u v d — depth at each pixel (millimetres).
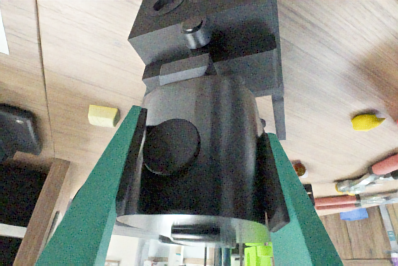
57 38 188
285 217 57
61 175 419
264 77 119
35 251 351
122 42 189
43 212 380
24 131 312
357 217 2699
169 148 64
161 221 67
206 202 56
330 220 3037
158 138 68
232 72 116
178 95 77
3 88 252
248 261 639
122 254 3064
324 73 203
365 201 502
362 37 168
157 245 8887
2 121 291
